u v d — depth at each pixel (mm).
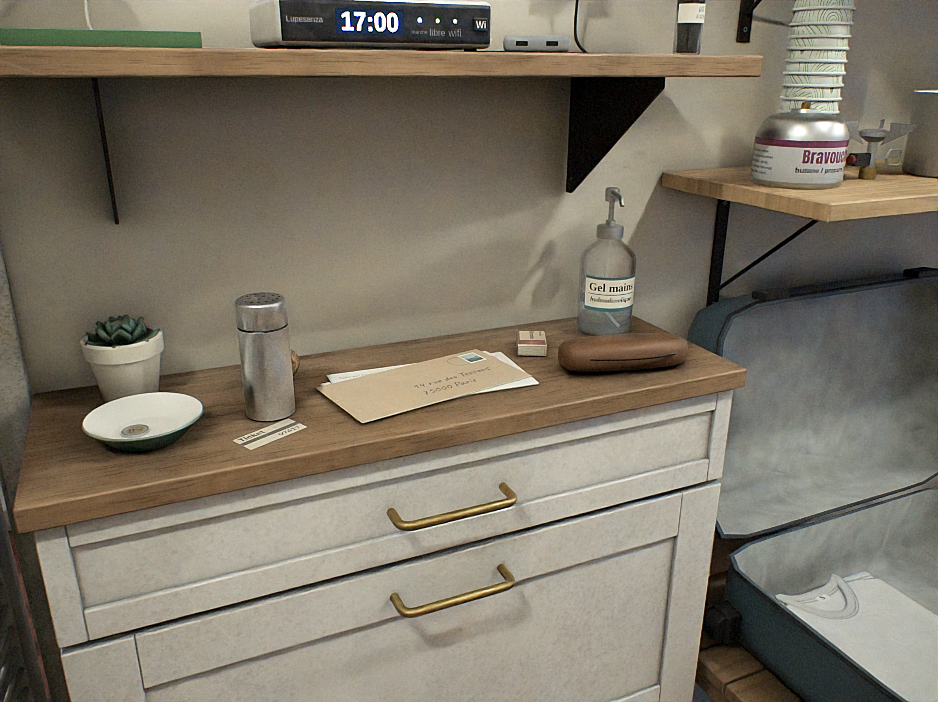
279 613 781
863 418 1427
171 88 819
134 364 801
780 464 1362
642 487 940
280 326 764
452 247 1014
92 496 656
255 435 759
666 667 1071
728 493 1322
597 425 878
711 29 1073
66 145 796
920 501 1391
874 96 1239
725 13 1074
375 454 758
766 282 1270
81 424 781
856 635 1153
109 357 786
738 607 1173
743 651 1193
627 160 1083
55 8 755
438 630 884
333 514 778
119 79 796
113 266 850
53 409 815
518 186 1026
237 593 754
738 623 1169
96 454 722
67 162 801
